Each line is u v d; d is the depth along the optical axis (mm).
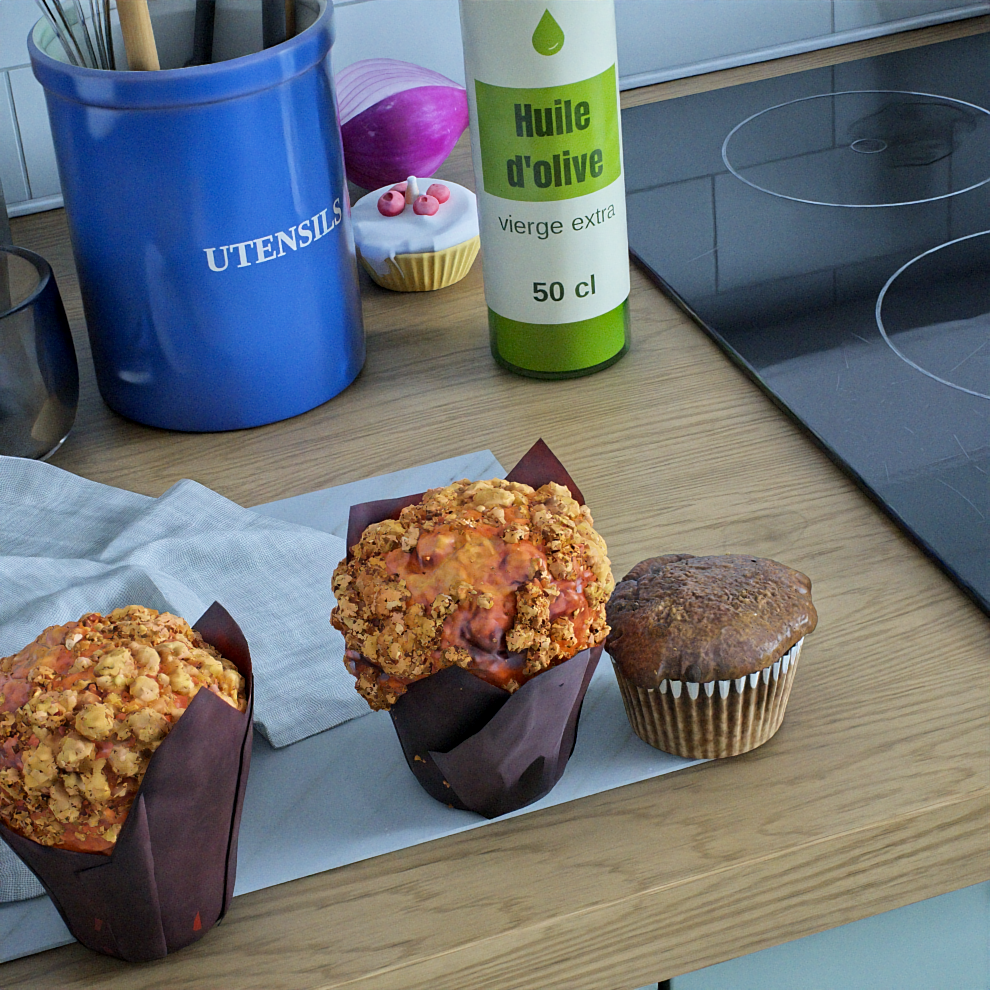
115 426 1035
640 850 767
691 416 1003
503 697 745
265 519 952
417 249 1100
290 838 783
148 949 730
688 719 789
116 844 695
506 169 992
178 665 701
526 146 983
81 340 1108
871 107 1254
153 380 1014
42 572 874
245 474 991
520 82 969
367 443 1005
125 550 924
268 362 1009
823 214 1147
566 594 739
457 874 764
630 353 1055
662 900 753
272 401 1018
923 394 992
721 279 1097
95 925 727
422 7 1262
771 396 1006
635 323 1079
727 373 1033
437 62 1279
